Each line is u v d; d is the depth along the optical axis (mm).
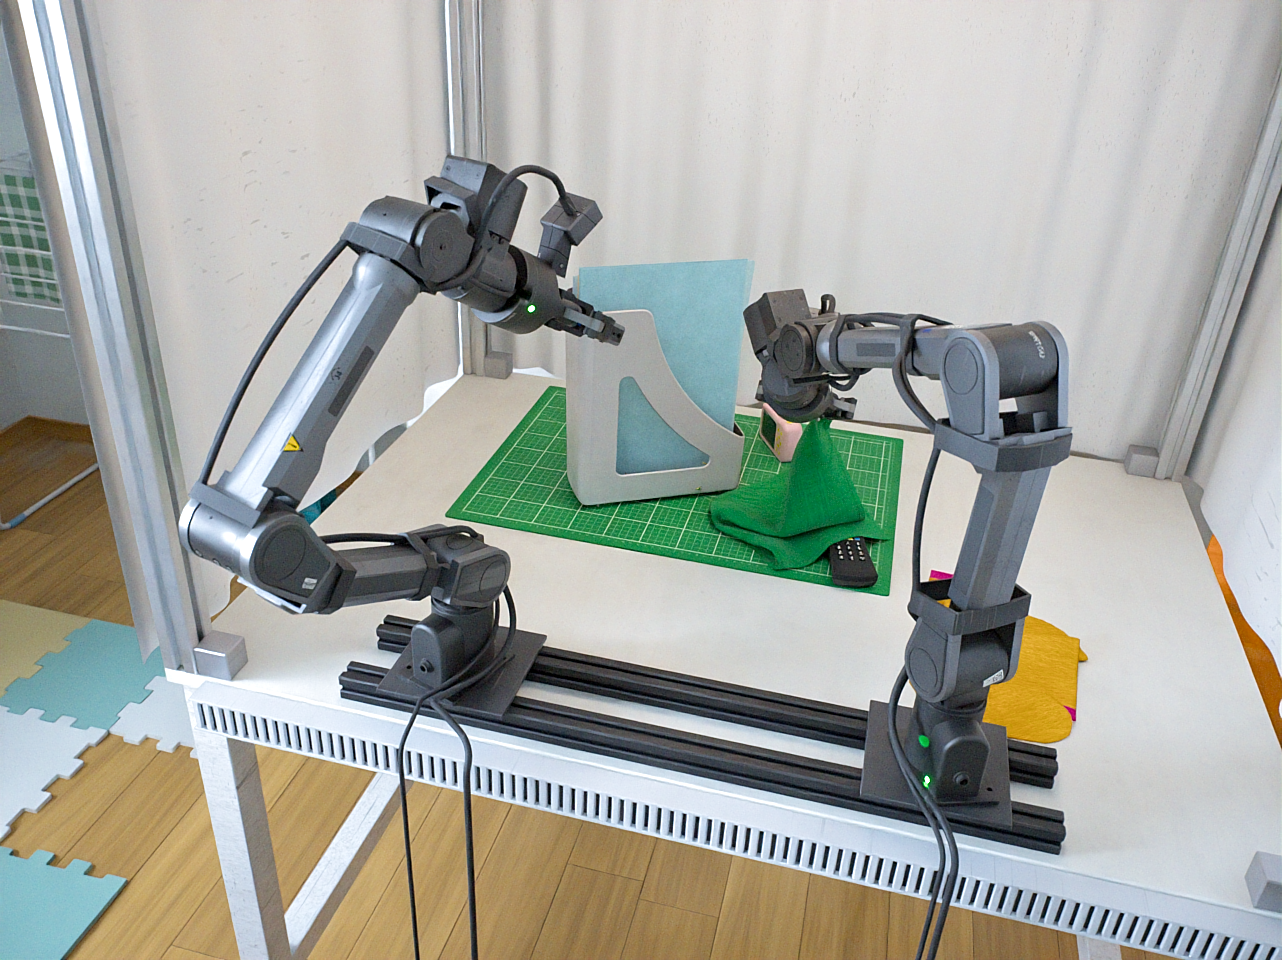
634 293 1395
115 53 964
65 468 3014
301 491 836
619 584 1346
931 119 1550
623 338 1373
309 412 825
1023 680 1216
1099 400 1680
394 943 1744
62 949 1696
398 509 1477
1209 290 1534
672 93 1624
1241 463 1457
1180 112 1464
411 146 1572
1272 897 947
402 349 1650
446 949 1739
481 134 1692
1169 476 1658
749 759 1048
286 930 1435
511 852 1916
